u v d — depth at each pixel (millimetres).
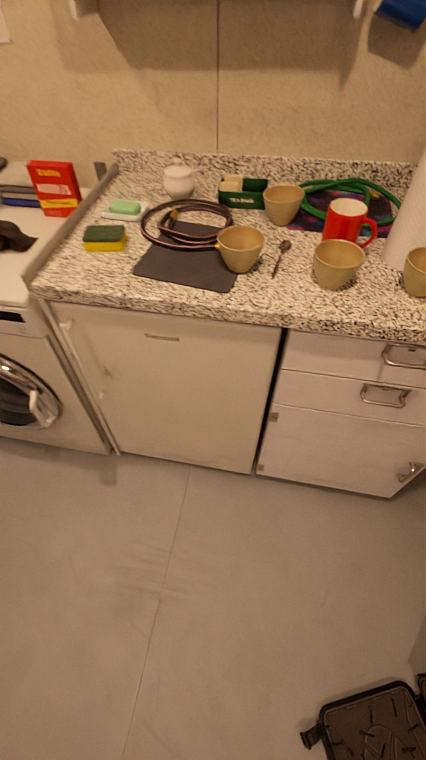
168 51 891
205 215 949
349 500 1385
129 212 934
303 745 978
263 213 946
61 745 992
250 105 945
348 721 993
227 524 1343
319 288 747
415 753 951
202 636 1134
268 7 797
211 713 1023
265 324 735
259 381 923
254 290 750
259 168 1048
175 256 829
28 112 1069
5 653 1122
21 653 1121
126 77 952
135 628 1152
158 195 1028
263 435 1199
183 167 958
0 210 1108
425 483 1417
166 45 883
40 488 1452
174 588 1219
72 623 1166
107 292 761
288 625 1145
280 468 1313
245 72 894
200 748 980
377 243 844
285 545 1292
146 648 1119
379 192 999
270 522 1343
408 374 796
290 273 782
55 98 1025
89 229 860
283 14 800
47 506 1405
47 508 1401
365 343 750
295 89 900
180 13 833
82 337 929
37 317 893
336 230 768
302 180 1050
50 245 842
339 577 1224
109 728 1010
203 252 836
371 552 1269
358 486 1299
